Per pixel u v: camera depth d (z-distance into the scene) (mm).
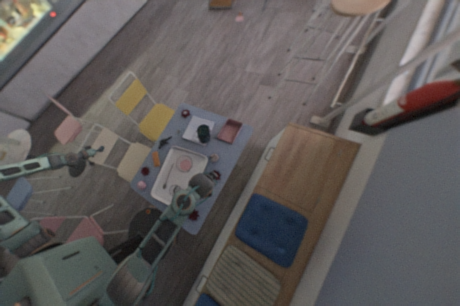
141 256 315
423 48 880
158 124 1296
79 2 2145
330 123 1297
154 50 2327
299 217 791
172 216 325
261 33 1801
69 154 698
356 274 520
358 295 486
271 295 734
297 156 914
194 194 351
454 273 350
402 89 851
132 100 1195
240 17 1981
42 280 433
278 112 1461
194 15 2281
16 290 426
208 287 829
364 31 1439
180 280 1293
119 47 2650
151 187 835
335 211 766
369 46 1385
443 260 373
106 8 2418
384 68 1043
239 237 855
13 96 2308
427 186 469
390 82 892
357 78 1315
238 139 764
